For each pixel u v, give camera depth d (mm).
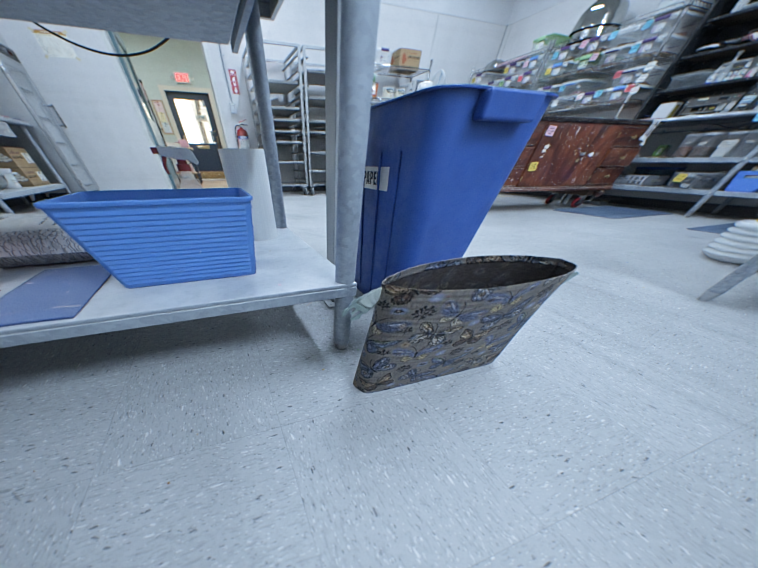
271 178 827
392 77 3653
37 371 620
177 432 481
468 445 460
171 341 725
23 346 704
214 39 501
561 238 1710
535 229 1938
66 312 414
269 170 811
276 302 497
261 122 721
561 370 626
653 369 630
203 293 483
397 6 3169
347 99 311
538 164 2291
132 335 749
